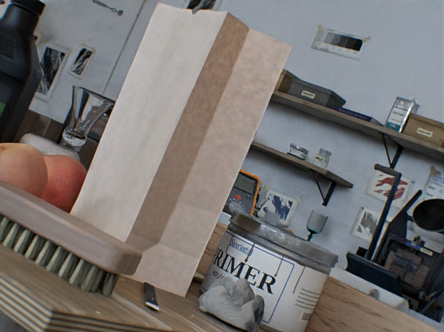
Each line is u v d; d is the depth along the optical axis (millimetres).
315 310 1056
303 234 4174
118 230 855
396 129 3837
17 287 609
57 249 707
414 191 3908
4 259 671
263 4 4704
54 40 5618
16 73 1028
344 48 4326
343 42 4340
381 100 4130
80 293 670
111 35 5324
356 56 4273
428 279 3325
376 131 3863
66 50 5521
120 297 726
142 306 730
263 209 4339
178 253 870
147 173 849
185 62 870
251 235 905
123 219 854
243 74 868
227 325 824
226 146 869
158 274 863
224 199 872
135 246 843
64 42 5556
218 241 1166
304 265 897
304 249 893
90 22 5466
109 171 920
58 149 1055
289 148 4108
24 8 1048
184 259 871
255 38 869
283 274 892
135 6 5272
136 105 929
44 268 705
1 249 704
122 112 946
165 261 870
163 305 778
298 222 4208
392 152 4023
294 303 900
